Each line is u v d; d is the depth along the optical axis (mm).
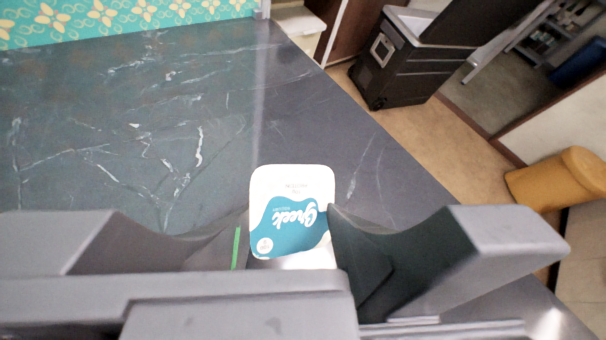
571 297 1039
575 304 1002
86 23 329
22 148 243
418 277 51
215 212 266
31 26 295
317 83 441
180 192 266
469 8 962
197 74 367
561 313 330
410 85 1470
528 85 2660
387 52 1308
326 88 441
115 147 271
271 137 344
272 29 493
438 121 1738
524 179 1466
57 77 296
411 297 54
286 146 343
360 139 396
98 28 342
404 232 56
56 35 317
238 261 111
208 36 422
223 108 346
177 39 395
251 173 304
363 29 1549
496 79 2476
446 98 1946
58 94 285
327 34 1396
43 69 296
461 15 993
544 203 1382
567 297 1052
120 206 241
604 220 1238
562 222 1528
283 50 465
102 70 321
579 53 2676
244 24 474
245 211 121
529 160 1647
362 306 90
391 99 1537
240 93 372
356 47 1677
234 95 366
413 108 1731
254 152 322
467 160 1592
